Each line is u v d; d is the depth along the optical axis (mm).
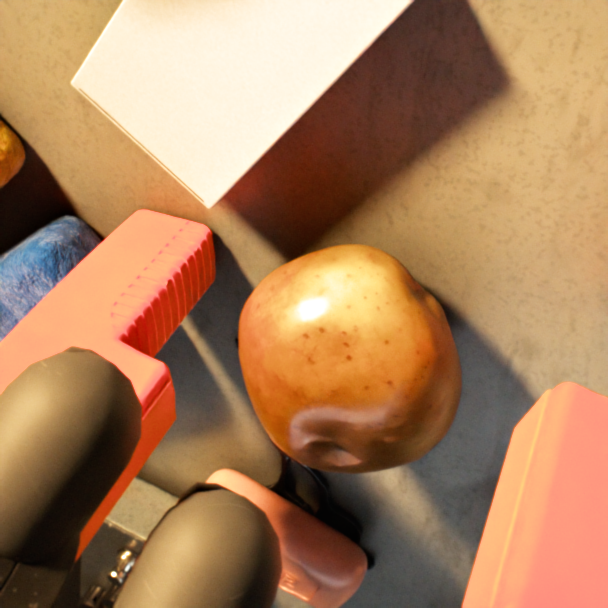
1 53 368
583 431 225
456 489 407
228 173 321
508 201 308
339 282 299
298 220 353
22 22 353
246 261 379
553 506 206
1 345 316
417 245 335
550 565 195
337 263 305
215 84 300
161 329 346
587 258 308
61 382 110
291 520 437
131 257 355
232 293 394
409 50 290
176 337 429
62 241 387
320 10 268
